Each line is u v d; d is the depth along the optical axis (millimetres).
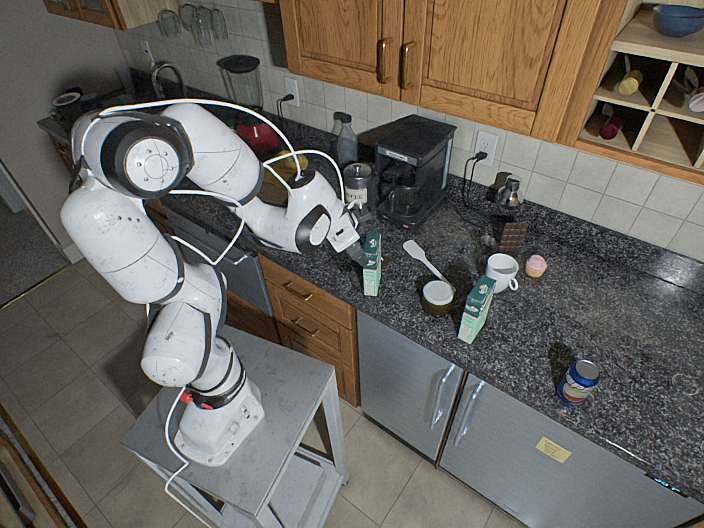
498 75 886
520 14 790
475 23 851
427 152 1236
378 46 1029
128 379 2098
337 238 949
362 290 1252
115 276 611
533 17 779
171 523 1624
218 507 1661
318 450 1810
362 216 1006
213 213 1557
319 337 1607
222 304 801
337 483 1584
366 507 1641
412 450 1778
